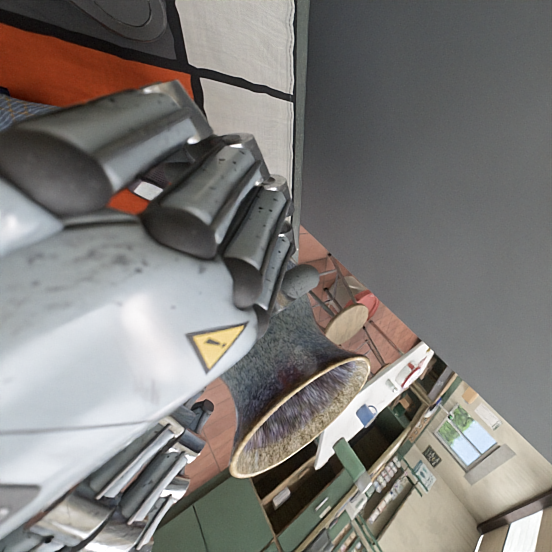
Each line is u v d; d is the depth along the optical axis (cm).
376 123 34.0
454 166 28.0
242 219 9.6
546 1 19.3
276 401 11.7
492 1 21.6
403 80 29.5
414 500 490.2
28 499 5.2
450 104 26.5
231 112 17.6
